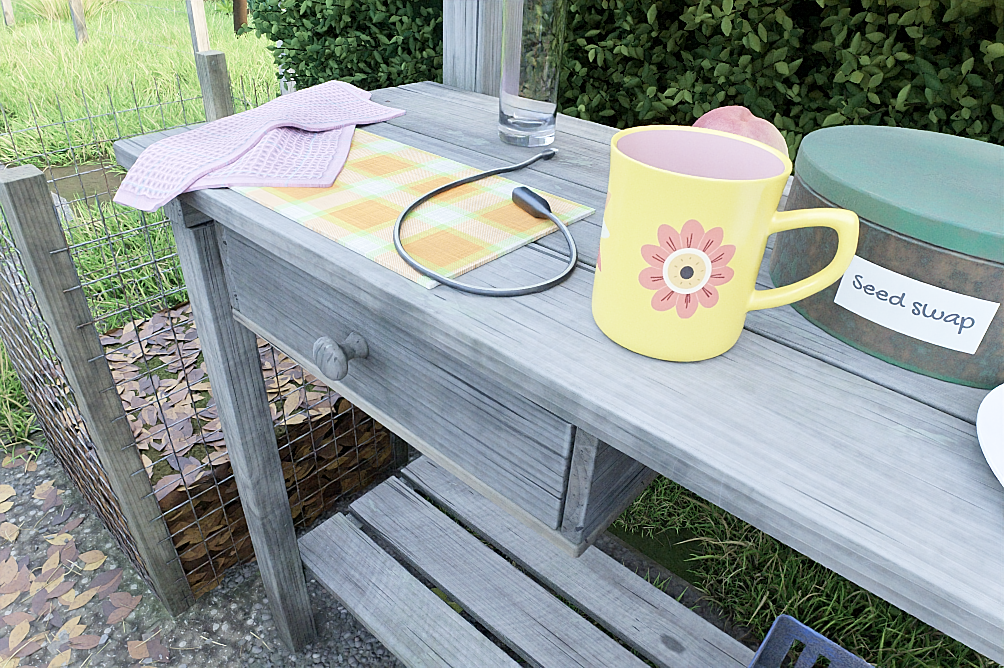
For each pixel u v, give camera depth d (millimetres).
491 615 896
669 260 301
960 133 832
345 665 1018
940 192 328
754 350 349
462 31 806
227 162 533
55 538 1182
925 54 802
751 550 1221
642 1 1096
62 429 1108
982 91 757
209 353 717
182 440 1089
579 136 683
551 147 639
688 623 897
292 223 458
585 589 938
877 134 423
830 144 392
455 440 442
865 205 326
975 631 222
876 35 831
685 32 1099
